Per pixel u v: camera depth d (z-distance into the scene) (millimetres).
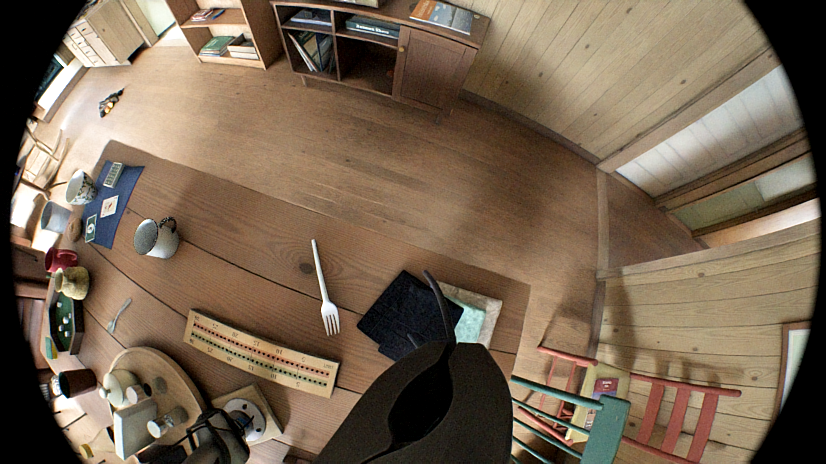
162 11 1238
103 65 1174
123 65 1251
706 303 661
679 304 813
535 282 1391
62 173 849
